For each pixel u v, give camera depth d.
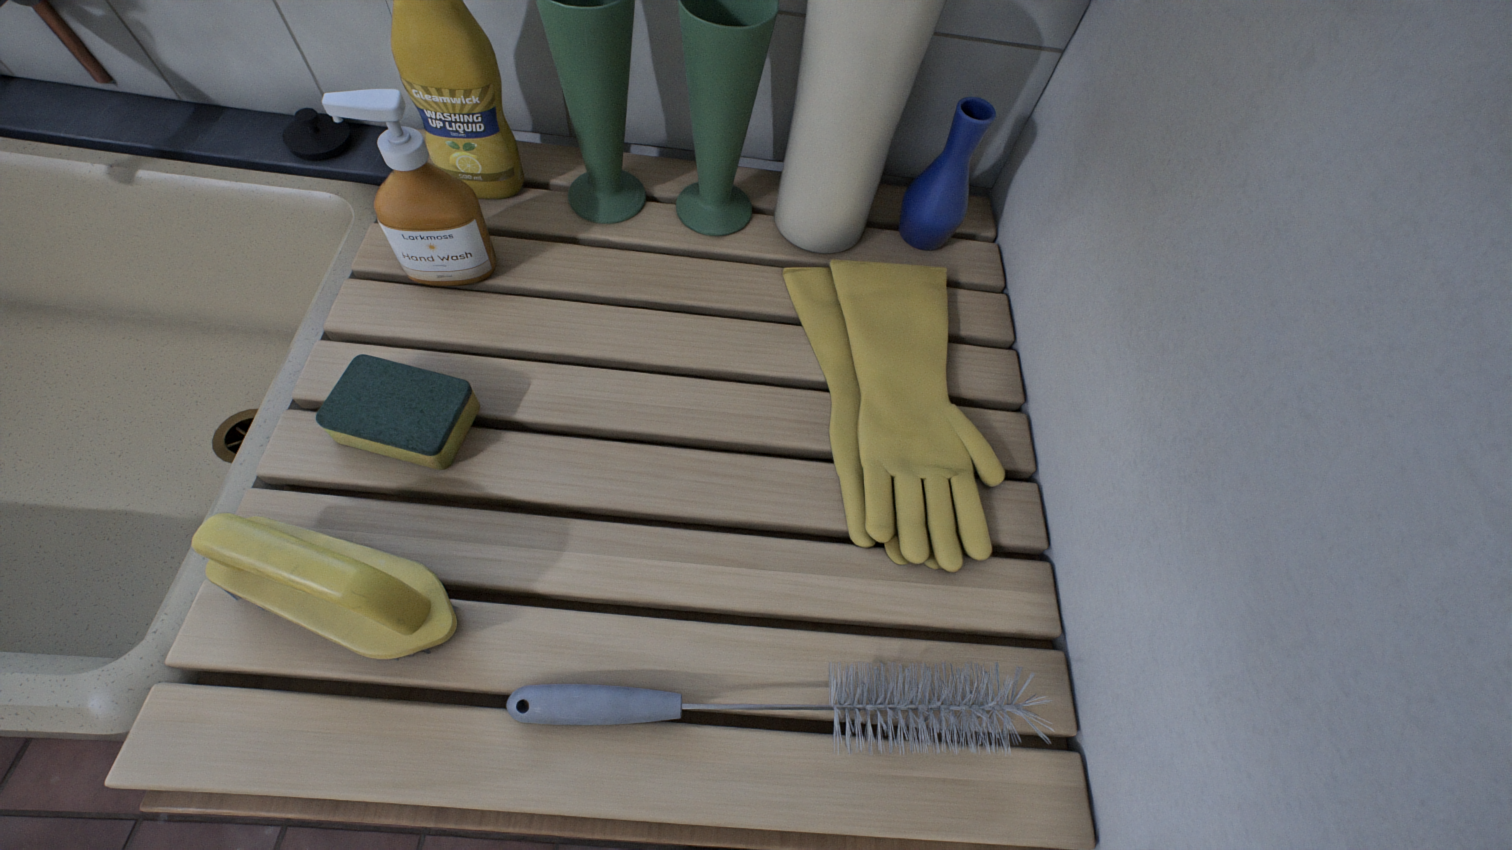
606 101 0.530
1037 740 0.463
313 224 0.654
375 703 0.417
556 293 0.591
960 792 0.424
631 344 0.566
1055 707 0.455
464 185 0.521
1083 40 0.546
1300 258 0.318
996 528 0.516
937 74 0.599
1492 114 0.247
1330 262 0.302
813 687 0.447
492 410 0.524
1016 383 0.586
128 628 0.641
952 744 0.439
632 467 0.512
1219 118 0.382
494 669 0.433
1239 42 0.373
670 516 0.501
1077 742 0.457
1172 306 0.405
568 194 0.638
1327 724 0.283
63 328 0.789
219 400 0.764
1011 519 0.521
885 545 0.499
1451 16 0.265
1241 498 0.338
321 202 0.637
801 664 0.454
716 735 0.427
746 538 0.493
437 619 0.410
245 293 0.758
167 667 0.429
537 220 0.624
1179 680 0.368
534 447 0.512
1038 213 0.597
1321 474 0.296
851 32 0.449
